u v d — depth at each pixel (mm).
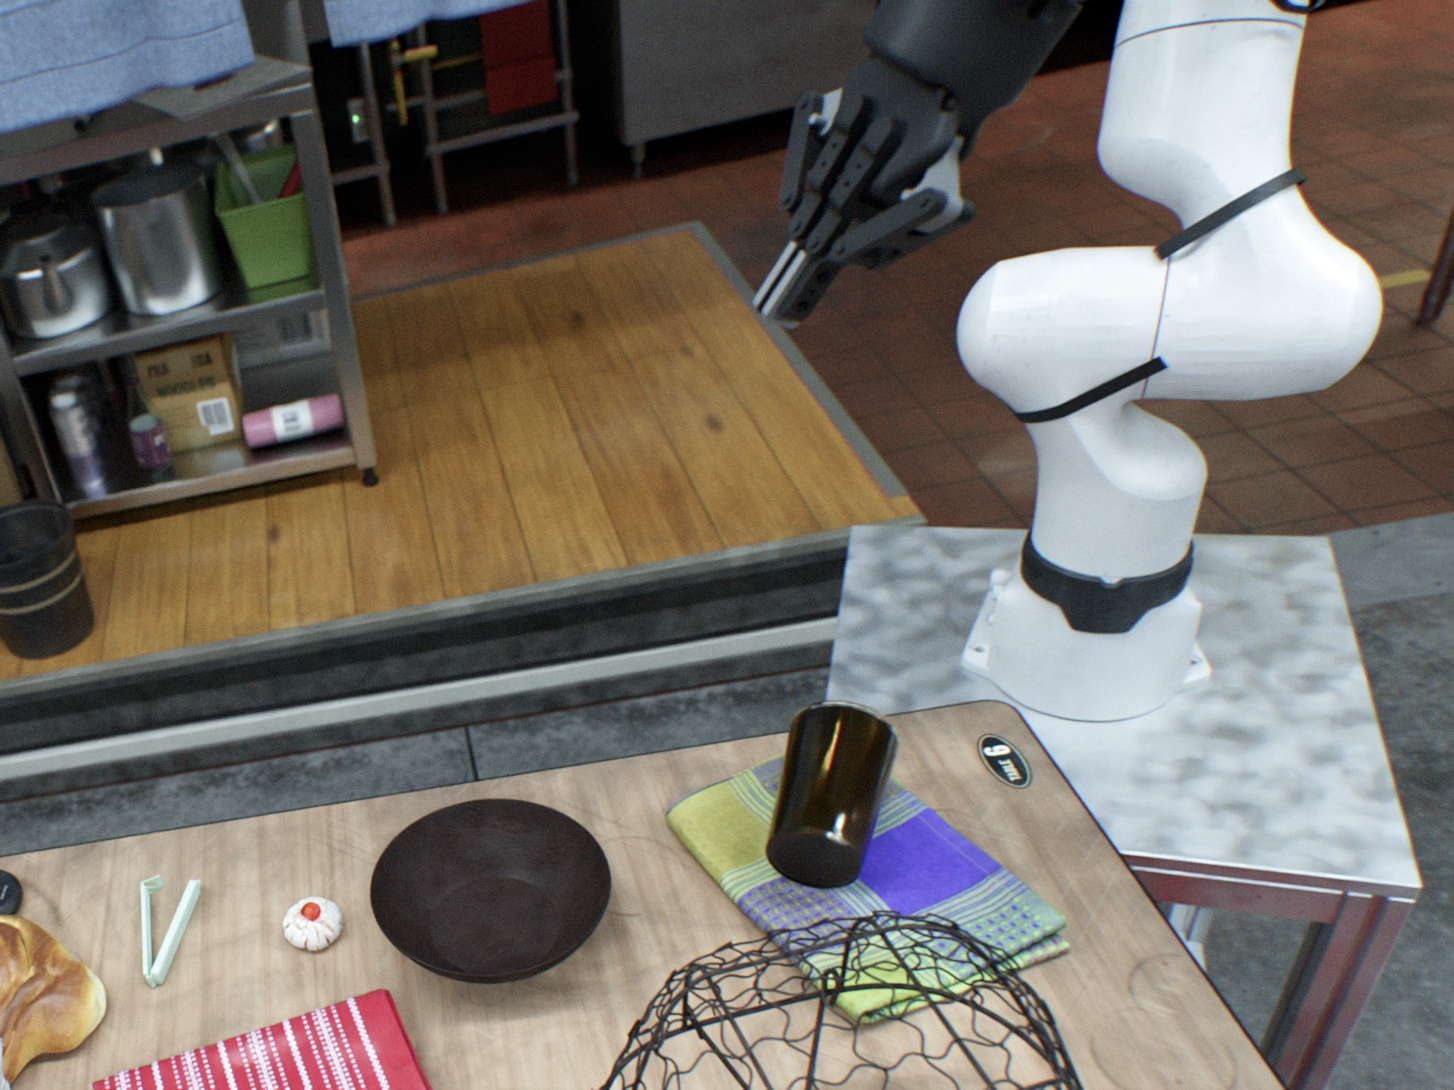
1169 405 2588
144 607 2413
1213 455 2442
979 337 1017
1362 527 2211
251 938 1076
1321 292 904
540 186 4230
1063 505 1068
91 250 2379
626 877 1033
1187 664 1135
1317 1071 1103
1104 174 3390
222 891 1124
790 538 2122
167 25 1796
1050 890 935
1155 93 933
